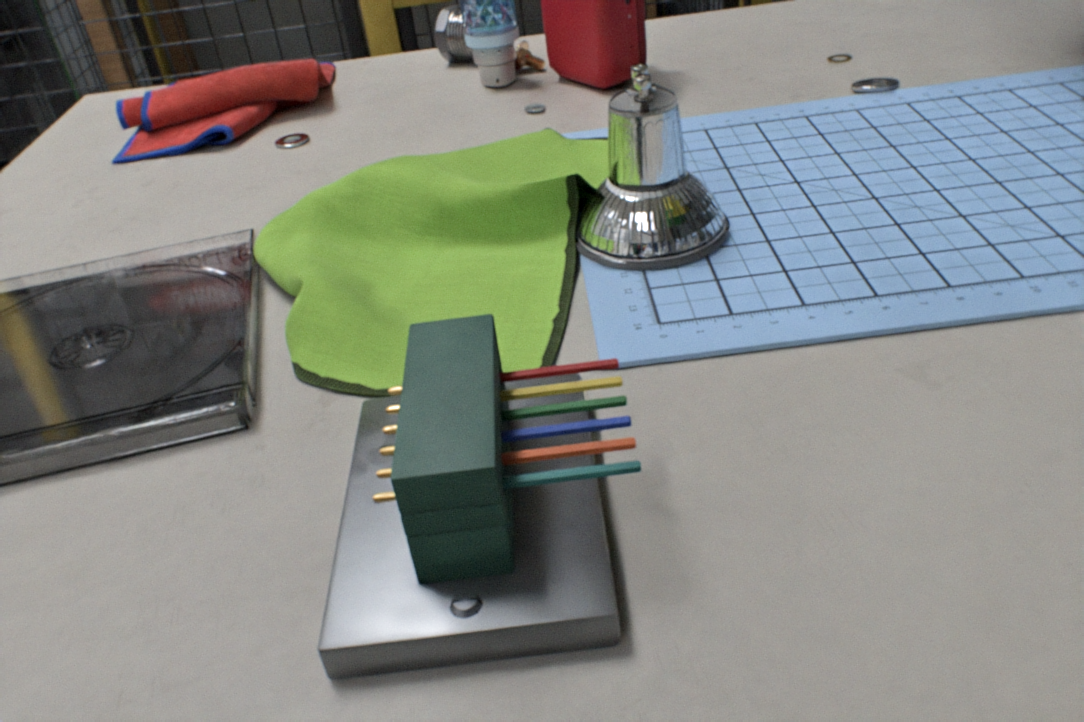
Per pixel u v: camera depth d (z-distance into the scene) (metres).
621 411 0.300
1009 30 0.565
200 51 2.721
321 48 2.733
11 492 0.303
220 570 0.262
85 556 0.273
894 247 0.361
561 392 0.259
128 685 0.232
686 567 0.242
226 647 0.238
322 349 0.336
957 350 0.306
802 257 0.363
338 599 0.231
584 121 0.522
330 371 0.332
